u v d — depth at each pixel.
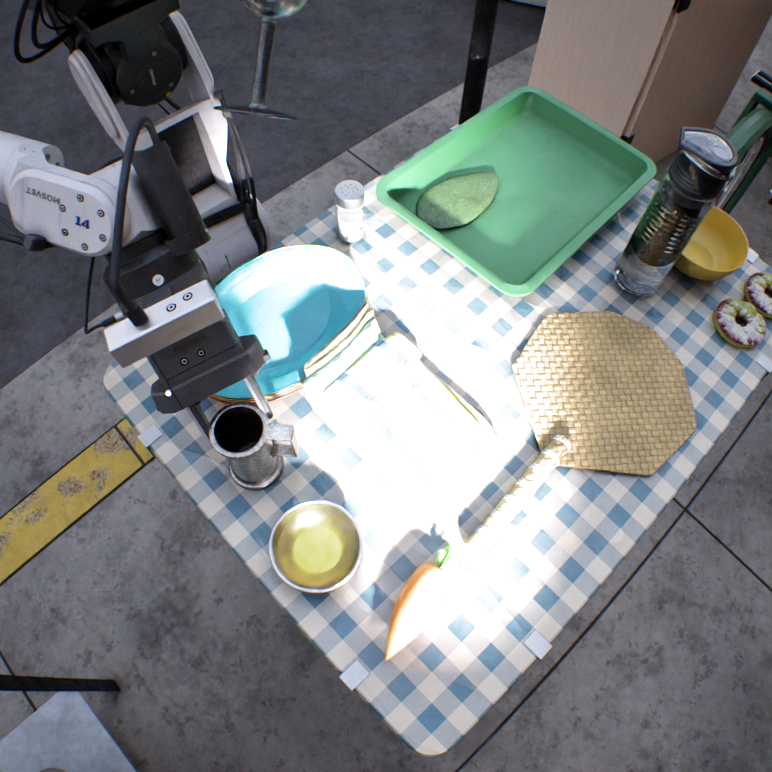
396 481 0.694
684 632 1.359
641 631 1.361
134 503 1.473
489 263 0.841
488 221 0.875
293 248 0.801
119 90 0.768
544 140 0.959
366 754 1.239
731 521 1.481
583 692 1.301
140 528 1.446
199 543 1.435
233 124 0.884
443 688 0.606
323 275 0.794
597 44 1.541
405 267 0.838
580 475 0.712
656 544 1.459
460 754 1.242
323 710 1.278
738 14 1.527
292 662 1.322
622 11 1.408
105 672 1.293
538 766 1.230
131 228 0.484
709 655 1.334
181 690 1.285
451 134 0.905
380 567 0.661
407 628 0.595
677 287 0.838
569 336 0.788
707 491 1.516
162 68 0.782
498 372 0.769
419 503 0.684
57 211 0.458
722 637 1.352
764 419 1.612
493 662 0.618
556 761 1.235
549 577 0.659
